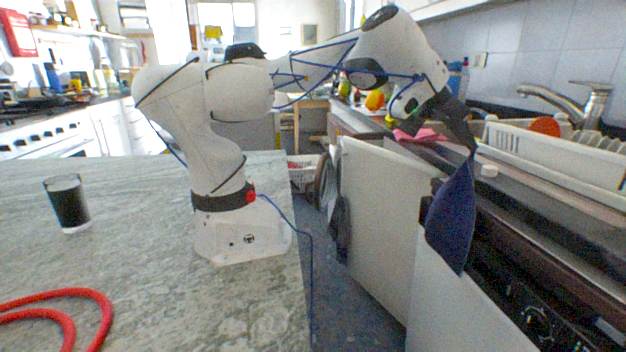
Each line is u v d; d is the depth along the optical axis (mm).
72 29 2472
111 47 3450
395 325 1327
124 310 474
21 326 446
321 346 1230
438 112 591
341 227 1337
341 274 1647
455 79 1237
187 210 794
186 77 484
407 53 497
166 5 3905
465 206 673
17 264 583
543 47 1136
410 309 1026
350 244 1360
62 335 431
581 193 572
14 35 2095
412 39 489
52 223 731
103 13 3317
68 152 1835
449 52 1719
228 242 583
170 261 591
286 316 462
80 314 467
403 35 483
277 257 602
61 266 577
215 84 493
